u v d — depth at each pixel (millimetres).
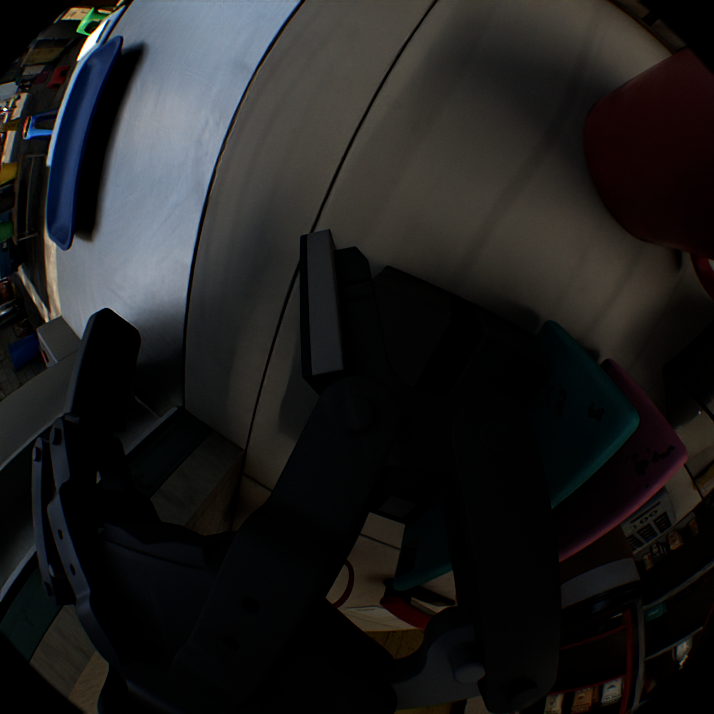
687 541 510
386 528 228
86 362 56
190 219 141
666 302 87
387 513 150
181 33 70
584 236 93
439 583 276
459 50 67
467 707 511
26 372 2611
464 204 105
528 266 109
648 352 102
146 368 222
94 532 51
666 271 80
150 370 221
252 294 154
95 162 135
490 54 64
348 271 56
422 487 132
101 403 60
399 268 126
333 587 378
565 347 86
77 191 133
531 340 109
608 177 66
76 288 216
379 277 101
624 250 87
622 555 85
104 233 166
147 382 233
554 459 68
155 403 245
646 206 53
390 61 78
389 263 127
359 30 70
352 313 51
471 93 78
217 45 80
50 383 219
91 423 55
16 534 63
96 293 204
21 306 2947
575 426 65
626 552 86
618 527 107
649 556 636
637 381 110
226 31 73
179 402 227
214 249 147
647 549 662
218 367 188
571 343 85
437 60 73
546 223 97
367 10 61
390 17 62
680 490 124
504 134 84
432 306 92
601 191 77
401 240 120
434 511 133
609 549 95
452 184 102
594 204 84
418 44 70
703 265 57
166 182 133
